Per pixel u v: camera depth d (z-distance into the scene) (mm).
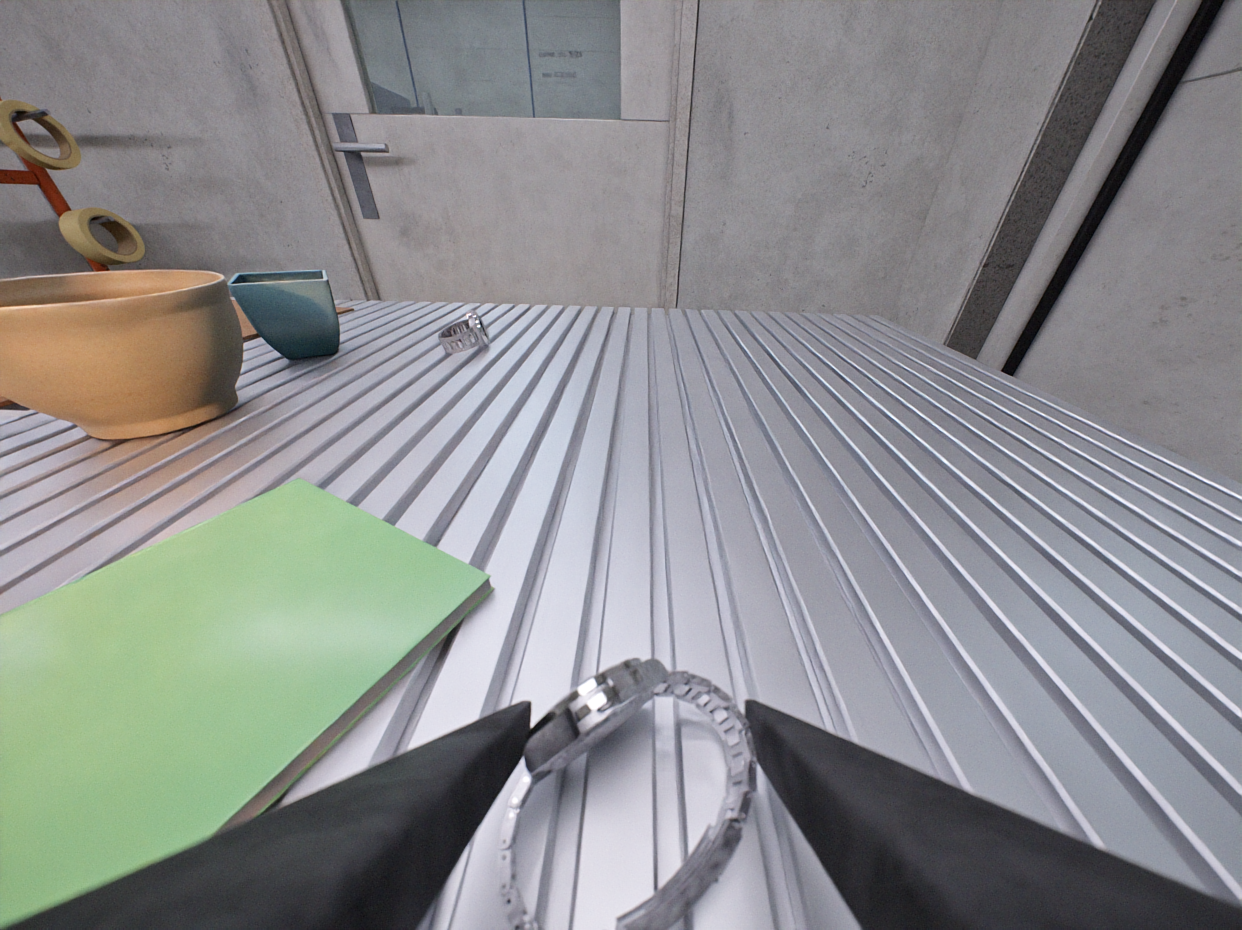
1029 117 742
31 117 746
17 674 144
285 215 1040
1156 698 157
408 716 154
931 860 52
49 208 1036
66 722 131
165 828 110
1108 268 753
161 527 230
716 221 1033
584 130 953
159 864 50
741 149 949
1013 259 851
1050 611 197
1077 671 166
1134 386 708
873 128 921
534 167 996
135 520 229
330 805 65
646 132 954
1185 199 644
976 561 219
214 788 118
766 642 175
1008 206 797
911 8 812
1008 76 788
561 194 1027
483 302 1181
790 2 811
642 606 189
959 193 909
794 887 114
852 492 271
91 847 106
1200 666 169
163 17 834
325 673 148
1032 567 216
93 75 887
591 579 209
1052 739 144
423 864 65
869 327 677
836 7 813
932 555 222
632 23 850
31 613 165
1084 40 662
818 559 218
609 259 1111
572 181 1011
